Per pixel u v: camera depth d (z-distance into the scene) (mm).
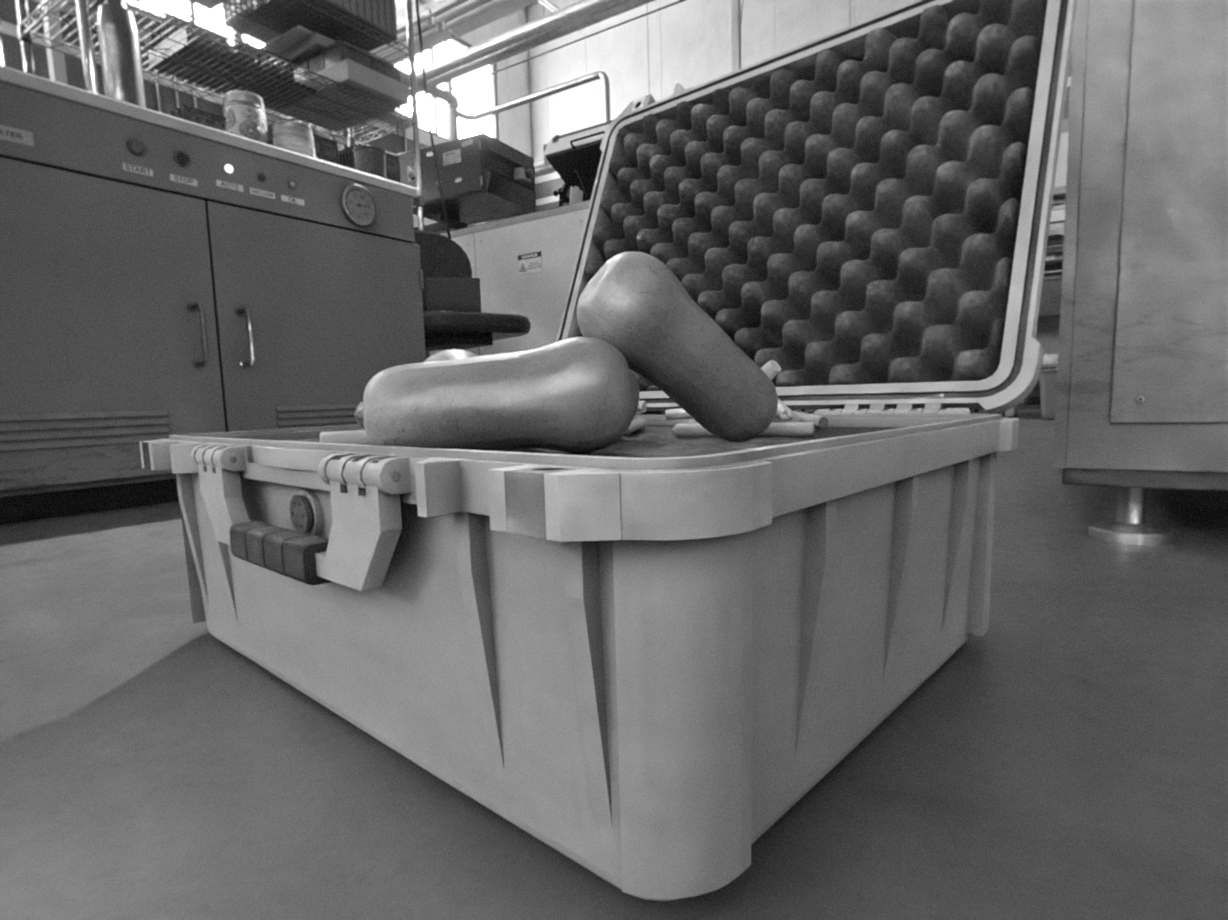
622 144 882
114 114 1211
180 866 273
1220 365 671
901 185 596
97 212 1197
